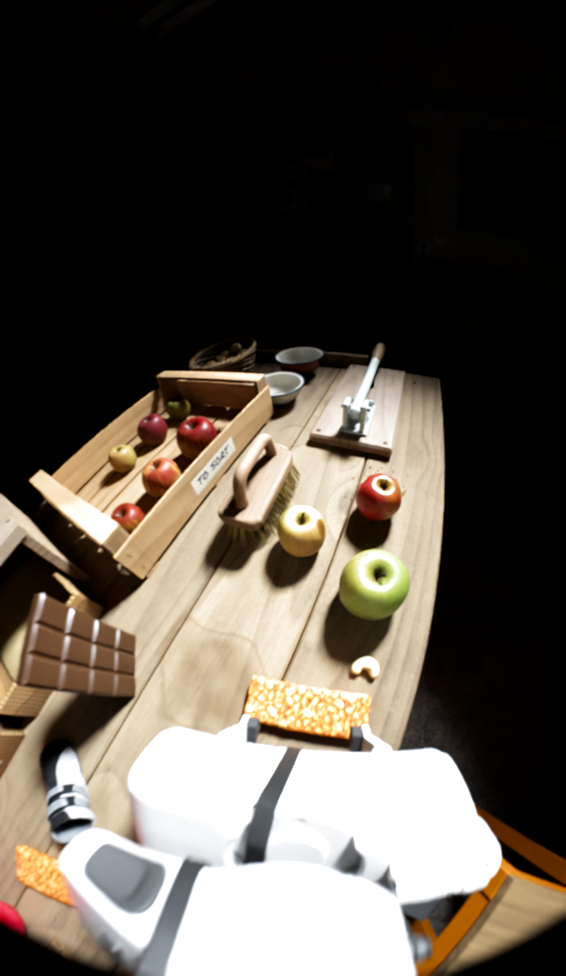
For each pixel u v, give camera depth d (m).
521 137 0.542
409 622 0.246
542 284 1.120
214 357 0.726
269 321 1.749
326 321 1.601
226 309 1.797
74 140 0.811
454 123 0.652
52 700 0.206
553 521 1.031
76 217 1.749
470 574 0.969
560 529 0.991
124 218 1.890
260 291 1.569
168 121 1.050
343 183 1.116
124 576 0.327
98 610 0.281
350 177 1.071
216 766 0.105
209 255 2.028
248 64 0.625
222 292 1.770
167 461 0.389
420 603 0.258
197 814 0.065
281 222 1.602
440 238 1.271
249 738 0.155
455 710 0.636
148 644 0.261
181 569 0.328
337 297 1.434
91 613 0.271
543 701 0.549
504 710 0.582
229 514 0.314
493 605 0.855
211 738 0.131
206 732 0.194
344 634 0.250
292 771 0.100
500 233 1.111
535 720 0.516
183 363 3.225
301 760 0.115
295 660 0.239
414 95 0.552
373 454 0.430
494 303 1.406
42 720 0.187
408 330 1.896
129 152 1.299
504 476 1.292
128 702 0.213
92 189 1.645
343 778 0.099
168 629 0.273
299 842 0.061
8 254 1.279
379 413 0.475
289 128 0.988
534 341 1.133
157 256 2.179
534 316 1.039
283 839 0.062
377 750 0.127
